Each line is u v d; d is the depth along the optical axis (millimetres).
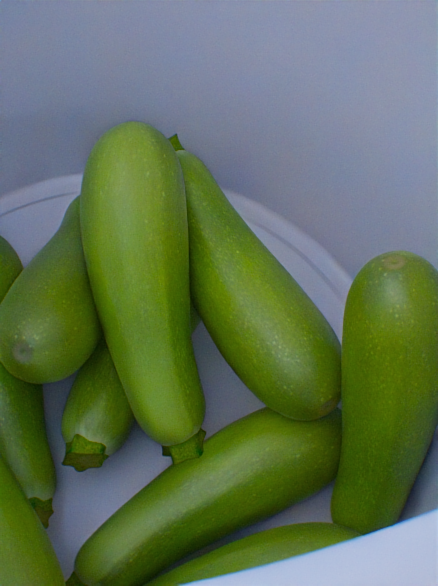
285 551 381
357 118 407
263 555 381
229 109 453
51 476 414
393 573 64
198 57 431
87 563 395
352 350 368
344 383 380
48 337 382
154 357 393
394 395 365
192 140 481
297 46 401
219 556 387
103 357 424
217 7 402
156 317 390
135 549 394
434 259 401
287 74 417
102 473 437
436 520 68
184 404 399
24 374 387
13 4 400
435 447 401
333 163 441
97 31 423
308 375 387
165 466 440
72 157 494
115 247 384
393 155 401
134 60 438
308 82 413
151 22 417
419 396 366
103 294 392
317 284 482
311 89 416
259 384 394
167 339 393
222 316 401
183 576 385
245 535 427
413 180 396
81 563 397
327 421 411
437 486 372
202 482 400
